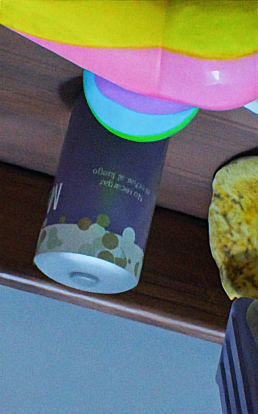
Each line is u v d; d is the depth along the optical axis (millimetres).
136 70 257
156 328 429
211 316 406
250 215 372
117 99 274
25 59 329
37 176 410
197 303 406
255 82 252
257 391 135
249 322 147
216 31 245
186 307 405
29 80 342
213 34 246
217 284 411
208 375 427
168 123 279
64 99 349
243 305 151
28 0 238
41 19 243
